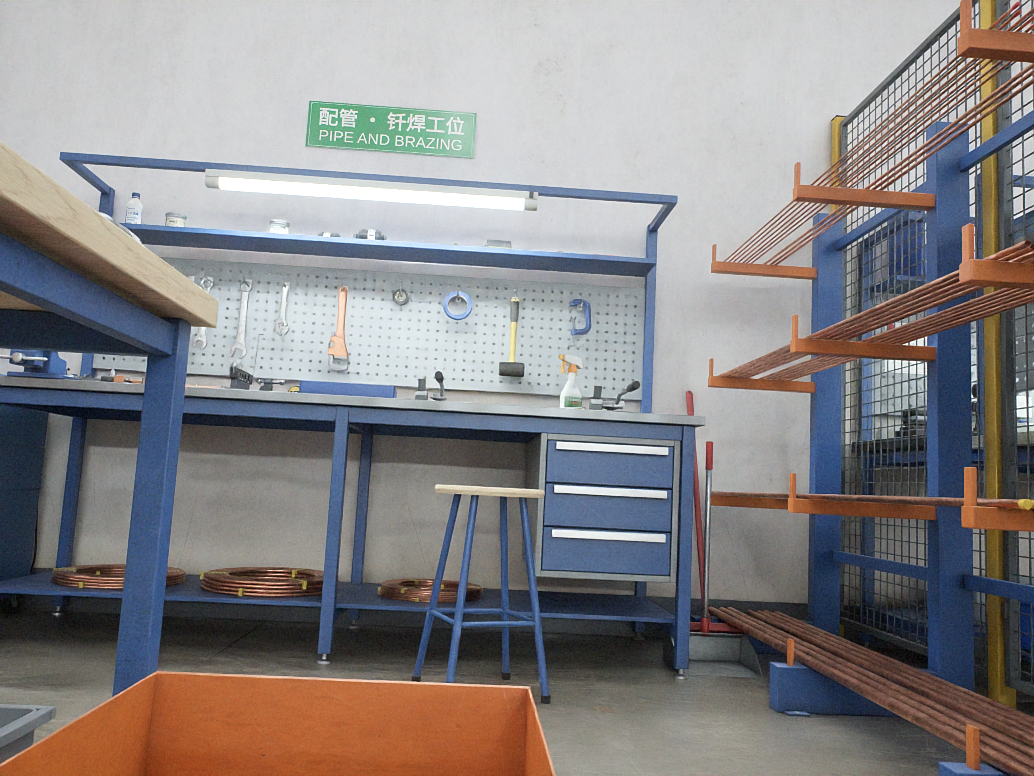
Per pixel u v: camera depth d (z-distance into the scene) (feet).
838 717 7.411
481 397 11.290
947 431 7.845
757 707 7.615
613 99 11.871
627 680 8.433
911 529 11.421
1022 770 4.608
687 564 8.761
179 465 10.965
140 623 3.476
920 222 10.543
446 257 10.990
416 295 11.216
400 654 9.113
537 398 11.331
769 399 11.512
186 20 11.646
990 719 5.753
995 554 7.698
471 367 11.149
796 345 7.889
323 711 2.952
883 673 7.213
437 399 9.318
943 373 7.906
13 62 11.441
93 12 11.583
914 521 11.436
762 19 12.137
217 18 11.674
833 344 7.911
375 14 11.812
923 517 7.773
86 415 10.722
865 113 12.064
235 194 11.410
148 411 3.574
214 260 11.115
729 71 12.018
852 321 7.066
